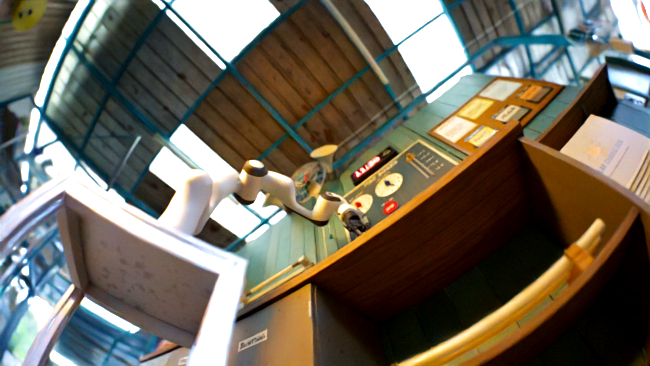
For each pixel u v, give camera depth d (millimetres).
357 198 1541
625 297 205
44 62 1157
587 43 652
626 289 204
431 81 2343
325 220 1149
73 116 1866
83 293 401
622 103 457
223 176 874
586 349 249
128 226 322
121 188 2373
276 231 2100
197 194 657
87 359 6326
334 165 2499
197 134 2336
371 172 1650
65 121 1860
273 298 681
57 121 1824
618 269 237
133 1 1482
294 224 1953
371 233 603
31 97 1203
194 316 480
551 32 2025
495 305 550
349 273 646
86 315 4080
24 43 746
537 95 929
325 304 626
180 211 598
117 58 1735
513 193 567
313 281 652
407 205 583
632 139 308
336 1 1830
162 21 1655
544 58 2240
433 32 2054
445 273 688
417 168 1298
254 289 1464
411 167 1367
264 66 2072
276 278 1419
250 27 1856
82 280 394
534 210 583
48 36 998
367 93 2355
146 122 2016
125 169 2348
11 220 162
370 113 2465
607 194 241
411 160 1404
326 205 1119
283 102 2309
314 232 1606
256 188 997
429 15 1954
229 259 398
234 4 1719
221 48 1914
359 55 2129
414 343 648
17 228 166
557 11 1746
